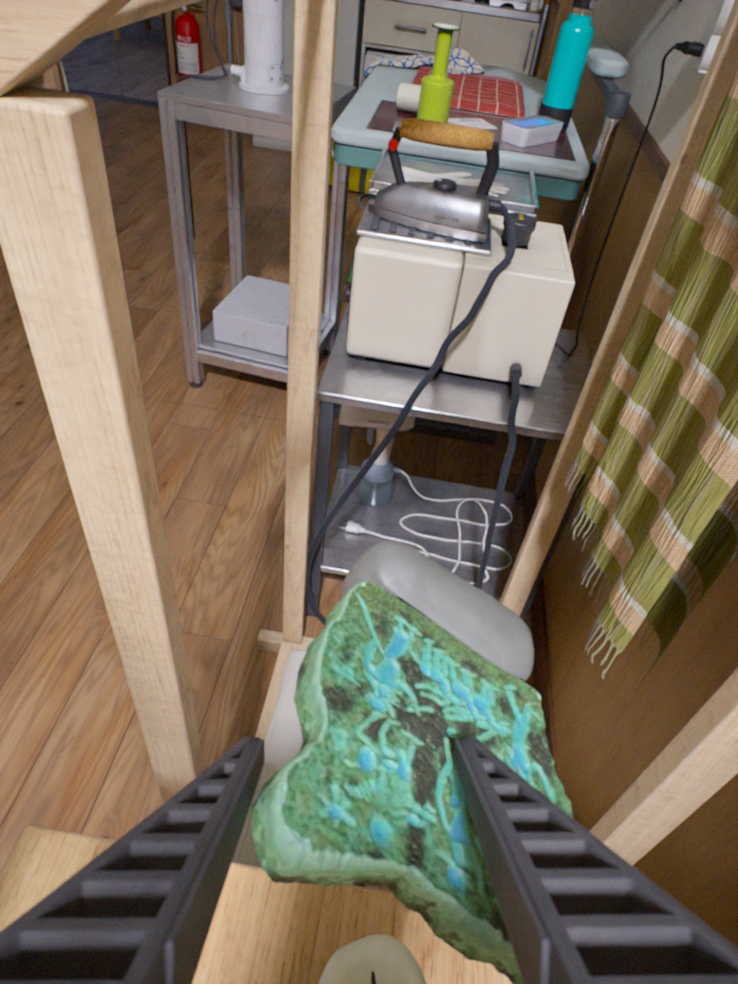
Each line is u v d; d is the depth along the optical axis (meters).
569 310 1.720
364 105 1.526
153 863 0.100
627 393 0.700
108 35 5.832
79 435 0.324
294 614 1.299
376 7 3.342
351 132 1.369
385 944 0.263
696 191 0.579
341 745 0.141
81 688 1.294
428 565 0.195
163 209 3.092
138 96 4.478
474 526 1.499
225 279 2.637
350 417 1.346
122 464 0.334
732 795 0.645
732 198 0.505
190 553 1.575
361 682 0.156
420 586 0.189
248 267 2.739
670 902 0.084
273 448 1.896
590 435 0.767
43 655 1.337
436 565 0.199
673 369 0.585
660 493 0.576
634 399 0.635
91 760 1.194
